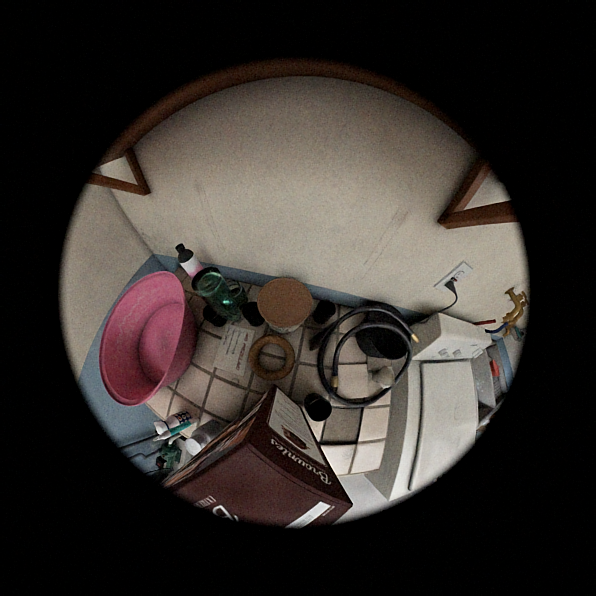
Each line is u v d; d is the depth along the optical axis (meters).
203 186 0.175
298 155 0.125
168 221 0.257
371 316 0.380
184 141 0.091
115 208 0.166
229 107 0.060
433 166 0.069
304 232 0.242
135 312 0.257
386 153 0.089
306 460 0.053
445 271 0.191
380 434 0.189
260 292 0.299
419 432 0.152
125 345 0.196
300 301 0.297
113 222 0.180
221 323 0.335
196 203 0.209
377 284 0.309
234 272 0.418
